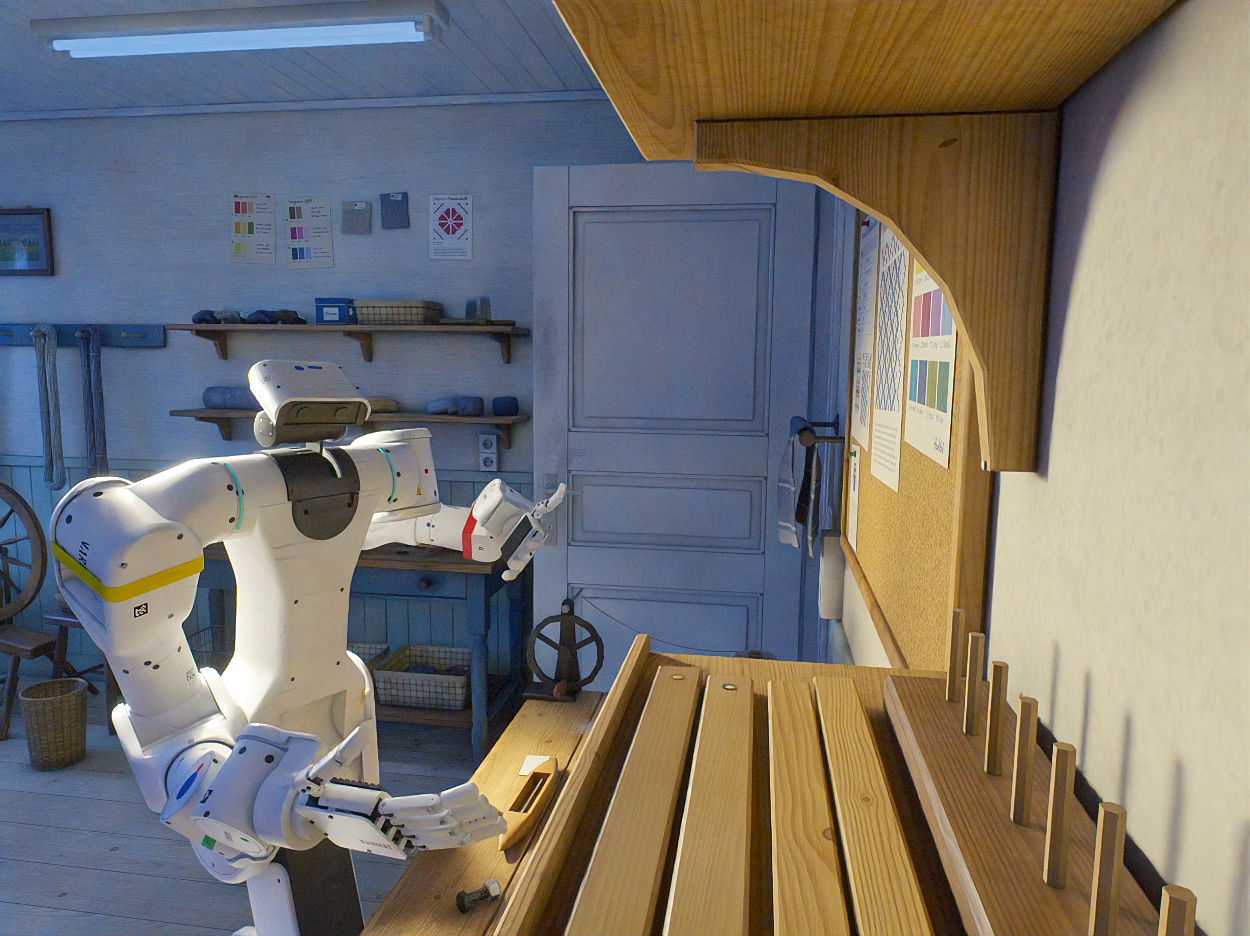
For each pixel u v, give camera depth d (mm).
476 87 3124
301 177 3360
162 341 3515
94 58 2870
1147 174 327
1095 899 246
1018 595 473
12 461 3708
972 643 399
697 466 2613
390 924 1034
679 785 383
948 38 334
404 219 3307
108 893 2281
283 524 1077
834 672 546
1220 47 277
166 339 3534
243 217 3415
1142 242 330
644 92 405
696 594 2675
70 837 2544
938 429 629
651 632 2704
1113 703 343
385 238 3336
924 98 409
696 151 452
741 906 295
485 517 1454
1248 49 260
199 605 3659
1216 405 272
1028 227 430
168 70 2982
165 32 2513
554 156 3195
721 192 2506
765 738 448
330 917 1202
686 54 355
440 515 1552
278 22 2428
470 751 3137
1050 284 436
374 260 3353
